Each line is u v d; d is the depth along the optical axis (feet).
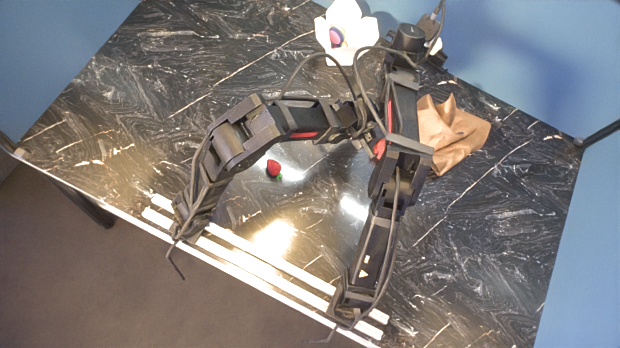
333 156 4.041
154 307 5.646
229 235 3.573
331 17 4.182
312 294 3.531
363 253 2.986
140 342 5.488
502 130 4.465
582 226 3.956
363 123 3.181
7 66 3.114
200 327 5.661
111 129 3.764
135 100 3.889
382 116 3.441
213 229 3.564
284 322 5.857
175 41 4.155
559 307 3.706
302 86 4.232
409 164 2.745
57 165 3.586
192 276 5.850
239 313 5.798
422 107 4.183
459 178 4.193
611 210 3.701
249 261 3.529
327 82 4.296
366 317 3.607
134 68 3.989
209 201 2.996
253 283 5.180
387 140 2.658
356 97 3.150
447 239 3.962
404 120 2.859
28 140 3.614
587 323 3.325
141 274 5.750
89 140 3.700
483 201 4.155
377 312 3.570
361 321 3.524
